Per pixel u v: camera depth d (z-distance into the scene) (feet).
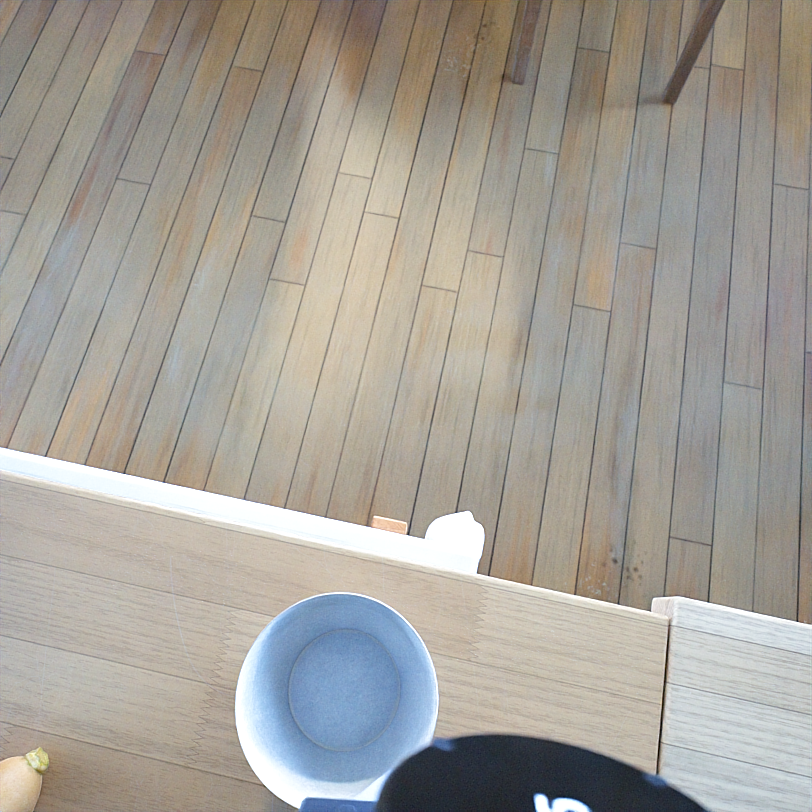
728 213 5.006
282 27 5.543
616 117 5.274
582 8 5.620
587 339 4.685
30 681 1.225
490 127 5.240
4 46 5.470
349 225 4.961
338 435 4.462
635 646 1.248
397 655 1.206
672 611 1.273
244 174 5.096
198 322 4.713
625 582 4.175
